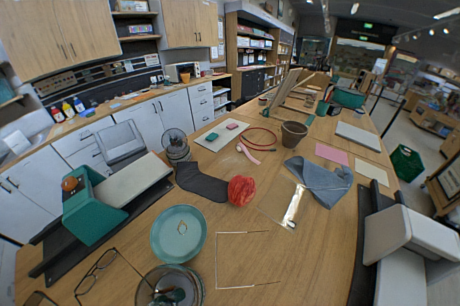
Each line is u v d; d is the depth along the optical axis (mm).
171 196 385
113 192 337
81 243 244
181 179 433
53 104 965
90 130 993
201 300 166
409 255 145
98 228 254
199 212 324
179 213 337
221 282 216
